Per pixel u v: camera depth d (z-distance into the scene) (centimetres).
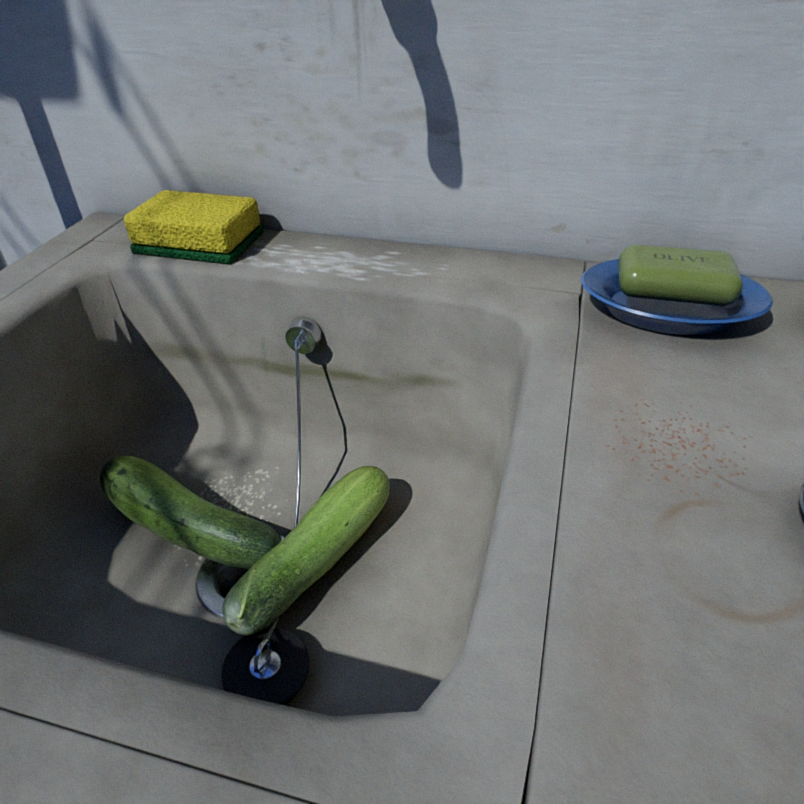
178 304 55.3
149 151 57.4
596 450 35.0
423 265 52.4
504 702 24.4
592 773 22.4
